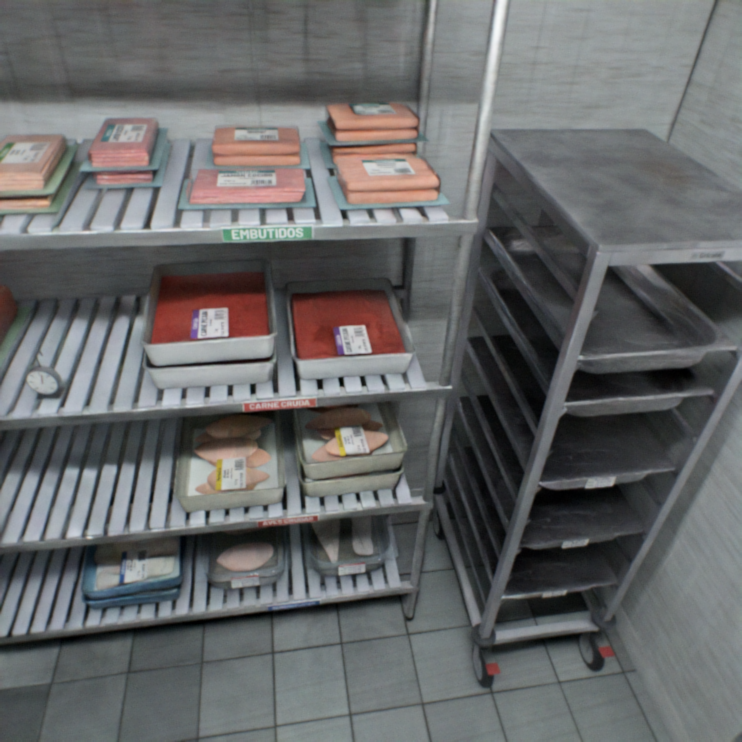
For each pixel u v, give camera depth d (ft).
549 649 6.054
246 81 4.184
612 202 3.462
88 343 4.426
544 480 4.214
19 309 4.696
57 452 5.249
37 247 3.167
